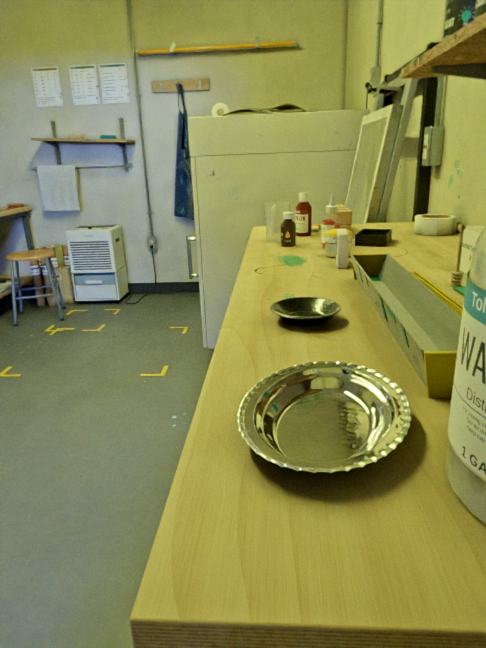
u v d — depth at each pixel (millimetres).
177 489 366
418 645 255
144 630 265
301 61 3628
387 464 385
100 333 3385
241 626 259
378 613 262
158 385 2575
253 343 643
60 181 3962
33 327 3565
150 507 1676
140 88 3768
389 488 358
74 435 2135
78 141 3835
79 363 2896
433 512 332
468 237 937
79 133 3913
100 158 3968
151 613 267
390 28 2215
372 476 372
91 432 2154
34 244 4256
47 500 1731
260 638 261
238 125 2359
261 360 589
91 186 4050
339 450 404
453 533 314
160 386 2562
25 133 3942
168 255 4206
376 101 2139
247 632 260
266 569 292
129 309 3902
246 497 354
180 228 4119
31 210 4154
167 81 3721
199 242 2571
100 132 3899
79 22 3642
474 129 1293
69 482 1823
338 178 2410
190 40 3632
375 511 335
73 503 1710
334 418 453
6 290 3827
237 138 2379
